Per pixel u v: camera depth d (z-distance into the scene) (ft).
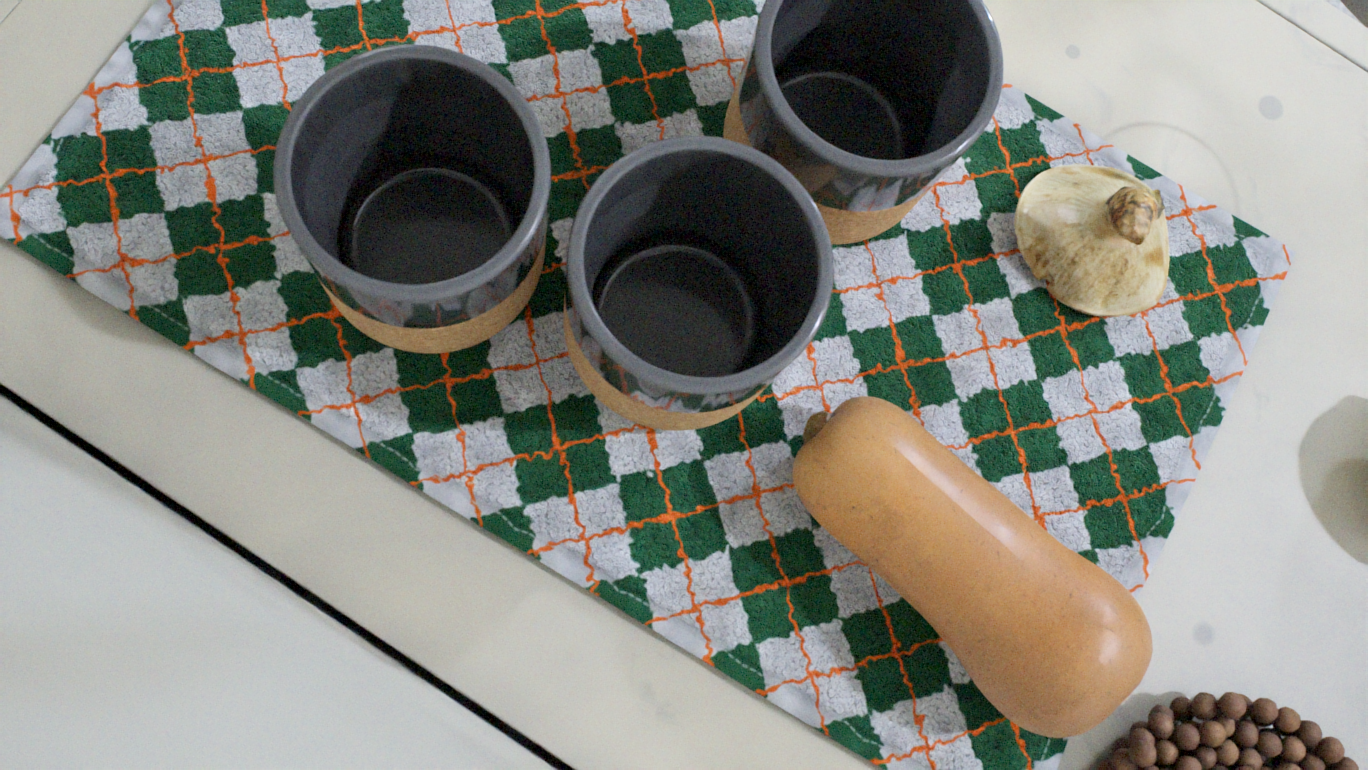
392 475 1.437
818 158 1.273
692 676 1.428
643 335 1.452
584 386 1.470
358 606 1.402
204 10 1.515
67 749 0.369
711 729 1.418
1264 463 1.562
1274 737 1.424
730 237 1.423
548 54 1.553
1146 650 1.309
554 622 1.423
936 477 1.338
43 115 1.478
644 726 1.411
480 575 1.425
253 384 1.427
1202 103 1.659
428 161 1.458
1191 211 1.609
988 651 1.315
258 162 1.482
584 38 1.563
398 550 1.420
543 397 1.462
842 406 1.397
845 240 1.488
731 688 1.430
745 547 1.452
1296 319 1.609
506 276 1.235
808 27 1.430
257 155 1.484
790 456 1.481
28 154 1.466
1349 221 1.647
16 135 1.469
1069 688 1.280
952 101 1.406
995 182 1.587
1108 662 1.279
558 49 1.556
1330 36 1.710
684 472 1.463
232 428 1.427
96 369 1.424
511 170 1.352
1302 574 1.538
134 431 1.414
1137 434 1.538
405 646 1.399
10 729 0.354
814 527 1.466
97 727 0.411
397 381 1.446
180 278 1.443
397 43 1.533
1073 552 1.364
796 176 1.340
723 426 1.479
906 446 1.346
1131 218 1.403
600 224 1.311
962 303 1.547
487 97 1.277
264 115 1.495
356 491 1.429
